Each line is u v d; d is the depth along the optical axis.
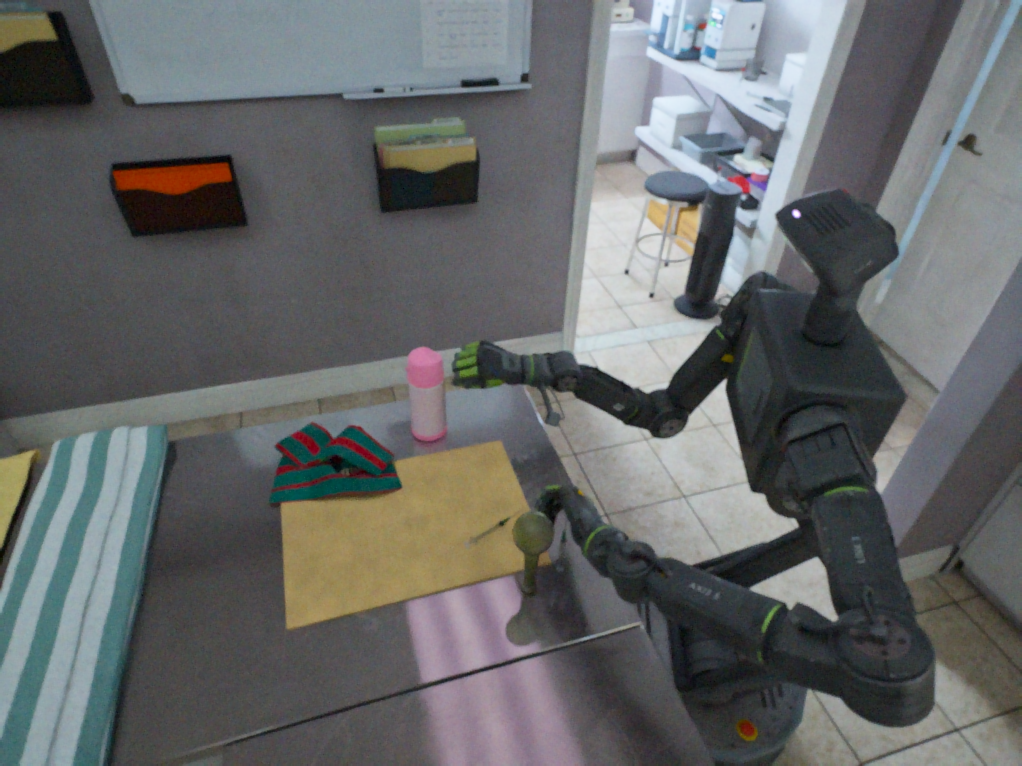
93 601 0.961
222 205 2.099
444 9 1.995
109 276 2.210
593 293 3.476
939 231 2.805
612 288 3.520
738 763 1.480
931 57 2.549
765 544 1.590
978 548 2.019
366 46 1.996
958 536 2.059
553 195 2.509
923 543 2.015
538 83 2.229
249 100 2.005
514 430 1.316
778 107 2.842
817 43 2.531
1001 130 2.500
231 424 2.632
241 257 2.301
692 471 2.492
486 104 2.221
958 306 2.760
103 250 2.153
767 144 3.513
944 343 2.840
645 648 0.963
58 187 2.002
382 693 0.903
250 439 1.278
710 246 3.092
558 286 2.785
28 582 0.982
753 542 2.242
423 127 2.201
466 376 1.172
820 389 0.944
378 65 2.038
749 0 3.193
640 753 0.852
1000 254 2.545
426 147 2.151
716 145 3.735
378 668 0.930
